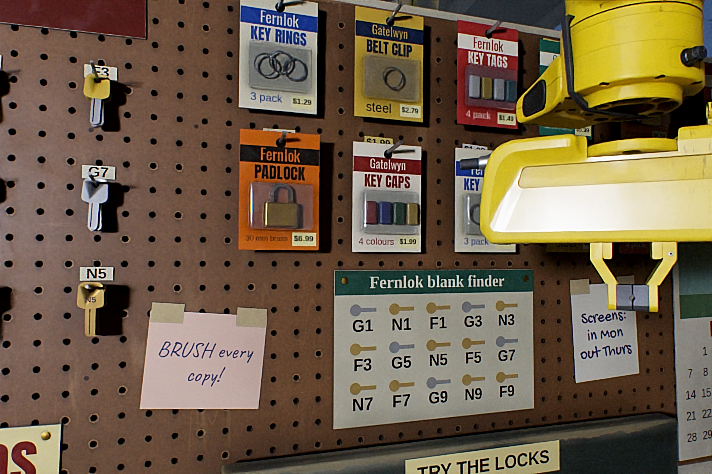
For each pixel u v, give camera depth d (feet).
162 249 1.764
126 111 1.743
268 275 1.875
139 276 1.739
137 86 1.756
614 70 1.072
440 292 2.080
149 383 1.736
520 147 1.200
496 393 2.146
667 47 1.042
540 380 2.228
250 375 1.841
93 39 1.718
